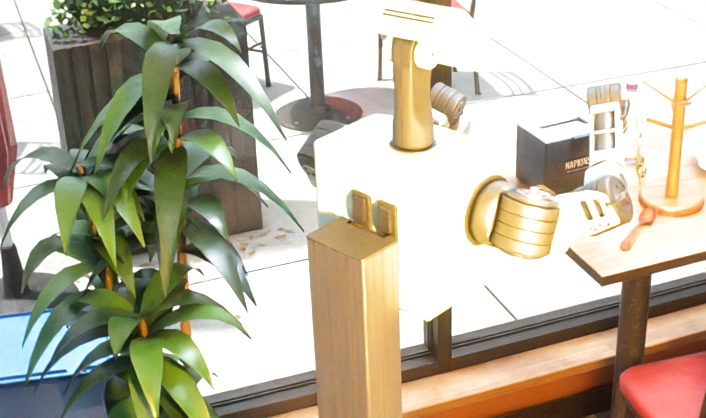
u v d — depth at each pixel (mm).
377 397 2075
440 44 1888
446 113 2569
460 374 3549
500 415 3693
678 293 3822
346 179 2045
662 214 2816
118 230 2492
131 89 2325
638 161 2555
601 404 3827
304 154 2196
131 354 2373
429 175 1930
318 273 2022
